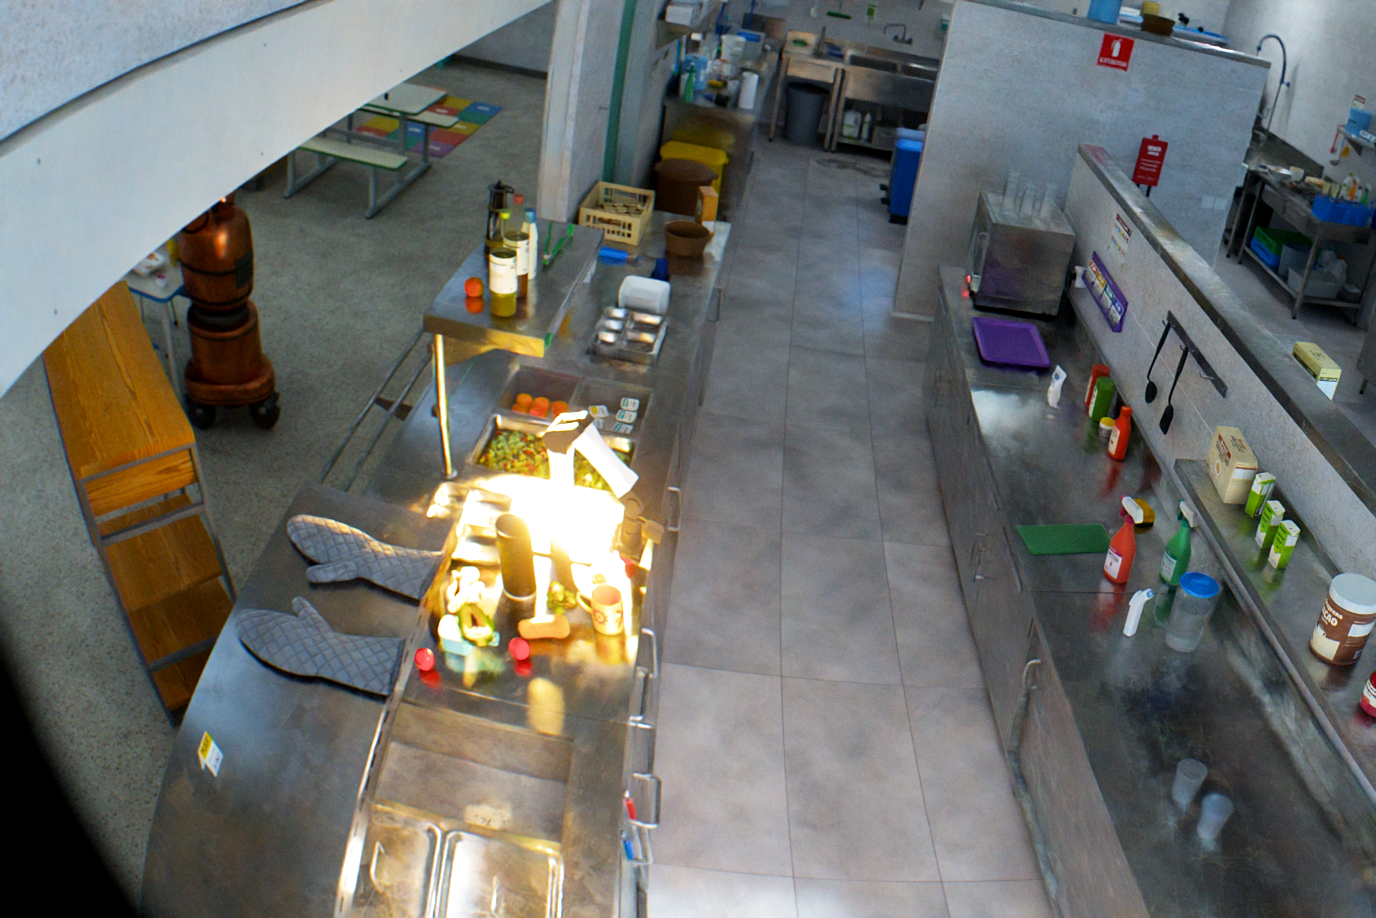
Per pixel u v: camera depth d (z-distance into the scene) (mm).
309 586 1047
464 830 1163
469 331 2050
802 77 8816
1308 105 10211
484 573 1855
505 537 1800
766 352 5182
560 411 2729
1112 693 2367
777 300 5845
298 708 819
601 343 3095
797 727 2770
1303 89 10368
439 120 5548
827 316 5876
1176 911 1704
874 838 2439
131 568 1249
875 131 9263
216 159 924
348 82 1409
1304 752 2314
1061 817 2371
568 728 1565
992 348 4187
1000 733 2907
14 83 399
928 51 9929
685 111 6174
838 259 6784
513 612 1792
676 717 2577
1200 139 6696
